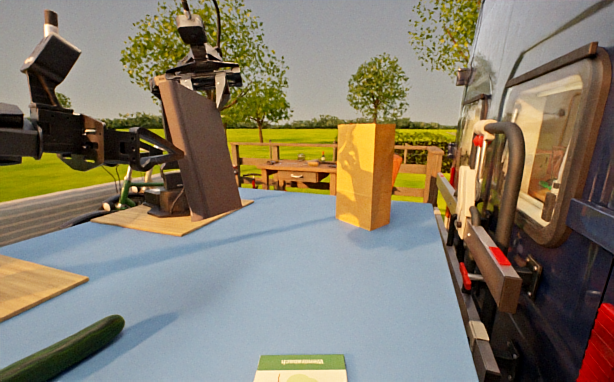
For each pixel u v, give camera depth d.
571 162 0.568
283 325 0.425
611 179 0.482
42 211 1.682
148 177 2.135
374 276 0.565
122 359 0.362
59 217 1.774
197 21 0.500
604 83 0.508
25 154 0.274
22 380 0.305
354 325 0.425
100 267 0.600
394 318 0.441
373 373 0.342
